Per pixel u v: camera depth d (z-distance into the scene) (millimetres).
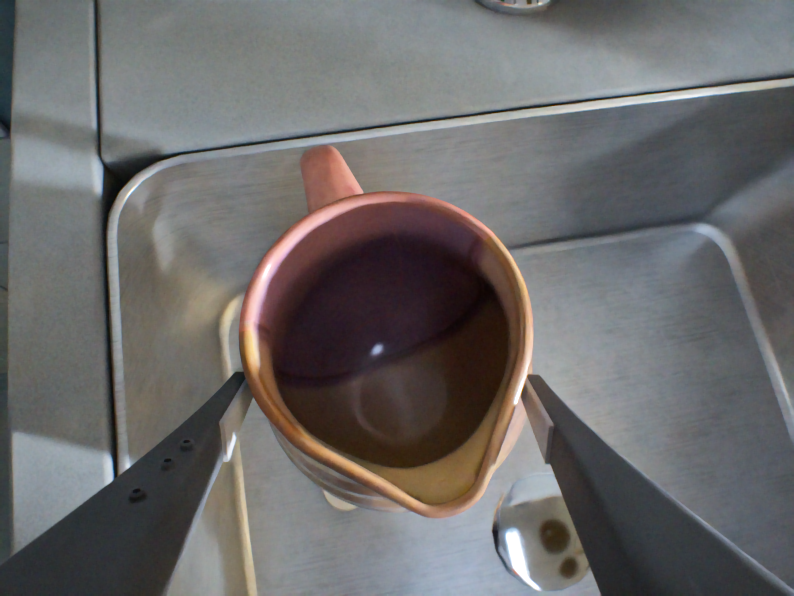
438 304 227
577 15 256
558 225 372
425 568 338
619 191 336
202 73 237
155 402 230
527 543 344
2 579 78
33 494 187
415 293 226
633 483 103
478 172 281
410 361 237
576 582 339
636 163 304
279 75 239
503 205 325
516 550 342
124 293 215
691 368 382
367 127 236
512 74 245
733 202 381
